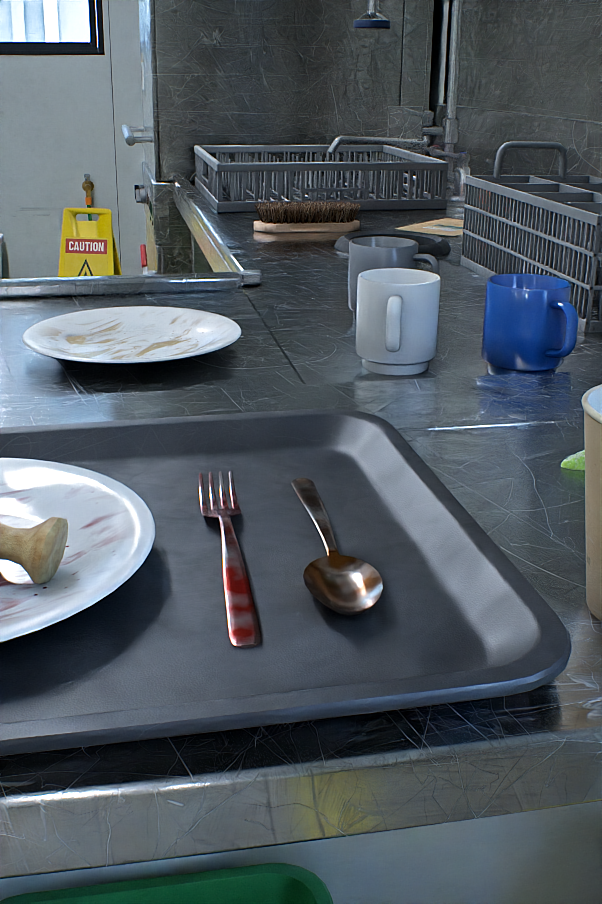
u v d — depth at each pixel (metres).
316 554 0.550
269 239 1.723
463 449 0.711
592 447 0.464
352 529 0.580
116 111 4.824
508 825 0.921
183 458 0.682
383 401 0.811
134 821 0.379
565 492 0.641
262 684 0.433
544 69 1.988
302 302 1.264
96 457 0.676
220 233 1.643
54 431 0.678
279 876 0.836
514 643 0.448
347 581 0.516
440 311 1.226
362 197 2.185
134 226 5.042
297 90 2.535
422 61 2.569
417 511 0.584
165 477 0.650
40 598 0.479
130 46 4.728
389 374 0.970
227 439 0.696
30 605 0.470
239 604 0.488
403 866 0.915
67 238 4.283
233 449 0.694
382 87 2.573
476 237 1.449
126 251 5.080
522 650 0.434
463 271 1.470
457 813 0.409
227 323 1.076
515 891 0.956
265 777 0.384
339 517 0.595
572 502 0.626
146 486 0.636
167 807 0.380
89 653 0.454
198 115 2.512
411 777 0.397
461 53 2.437
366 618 0.486
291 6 2.458
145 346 1.038
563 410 0.795
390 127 2.607
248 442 0.698
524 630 0.451
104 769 0.383
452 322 1.174
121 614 0.487
